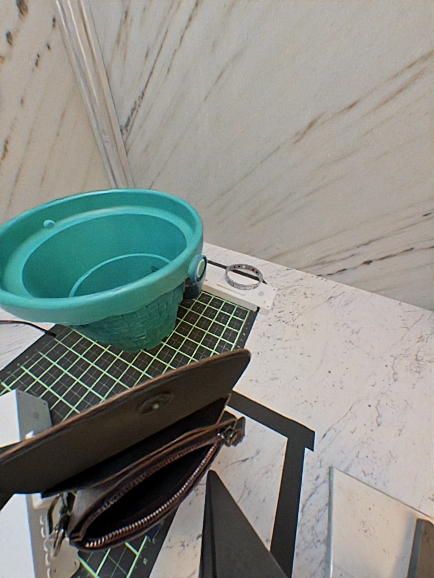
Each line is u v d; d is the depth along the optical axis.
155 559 0.167
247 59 0.267
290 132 0.299
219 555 0.058
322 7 0.214
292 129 0.295
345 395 0.269
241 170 0.365
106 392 0.259
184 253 0.177
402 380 0.285
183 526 0.182
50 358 0.288
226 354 0.071
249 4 0.234
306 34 0.231
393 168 0.275
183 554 0.171
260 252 0.467
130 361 0.290
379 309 0.380
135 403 0.058
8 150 0.299
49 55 0.304
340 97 0.253
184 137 0.370
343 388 0.275
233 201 0.412
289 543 0.177
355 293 0.408
